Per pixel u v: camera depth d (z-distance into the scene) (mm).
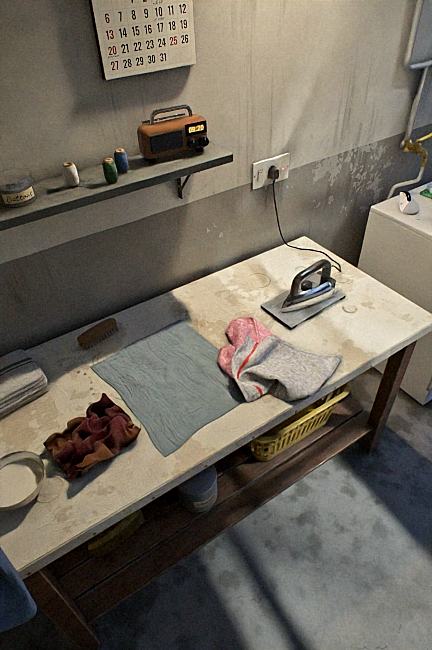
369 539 1696
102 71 1103
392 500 1807
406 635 1463
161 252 1526
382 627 1482
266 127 1479
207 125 1354
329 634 1473
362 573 1608
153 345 1399
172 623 1514
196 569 1639
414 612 1511
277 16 1284
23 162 1123
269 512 1789
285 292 1555
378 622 1493
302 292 1464
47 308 1397
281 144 1555
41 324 1419
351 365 1306
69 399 1249
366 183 1941
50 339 1470
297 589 1577
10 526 985
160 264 1553
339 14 1394
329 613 1518
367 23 1473
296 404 1209
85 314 1493
